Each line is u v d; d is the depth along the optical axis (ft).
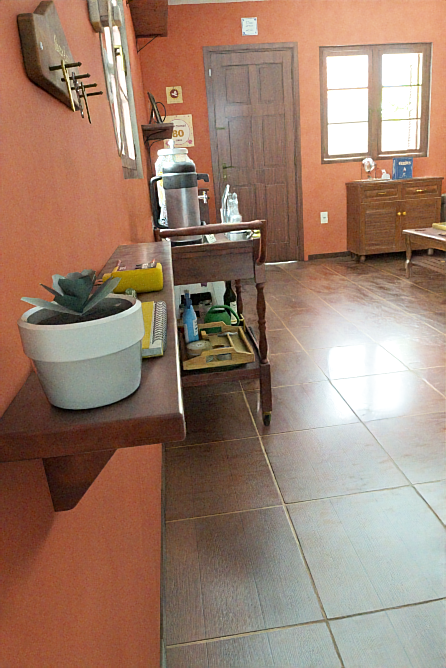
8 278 1.154
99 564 1.769
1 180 1.174
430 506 4.705
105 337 0.945
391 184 15.606
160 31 12.301
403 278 13.756
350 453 5.690
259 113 15.709
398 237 16.187
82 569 1.522
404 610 3.624
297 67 15.375
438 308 10.808
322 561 4.158
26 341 0.958
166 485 5.373
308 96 15.724
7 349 1.097
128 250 3.229
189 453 5.961
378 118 16.297
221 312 7.454
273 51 15.182
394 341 9.067
